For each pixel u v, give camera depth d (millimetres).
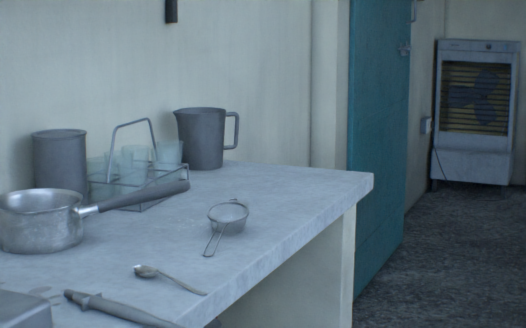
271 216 1364
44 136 1296
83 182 1338
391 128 3537
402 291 3315
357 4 2848
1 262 1100
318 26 2722
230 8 2098
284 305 1784
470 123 5371
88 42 1506
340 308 1727
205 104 2011
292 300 1773
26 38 1331
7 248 1143
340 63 2762
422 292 3300
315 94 2779
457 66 5003
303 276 1749
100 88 1561
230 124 2166
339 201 1495
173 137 1867
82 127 1516
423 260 3731
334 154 2795
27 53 1338
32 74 1356
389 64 3400
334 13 2688
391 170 3611
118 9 1593
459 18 5326
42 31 1370
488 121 5089
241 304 1832
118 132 1639
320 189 1571
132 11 1644
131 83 1669
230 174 1713
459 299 3210
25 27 1325
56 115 1434
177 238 1230
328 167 2815
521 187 5297
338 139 2817
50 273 1057
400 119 3704
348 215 1712
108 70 1582
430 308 3116
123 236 1238
